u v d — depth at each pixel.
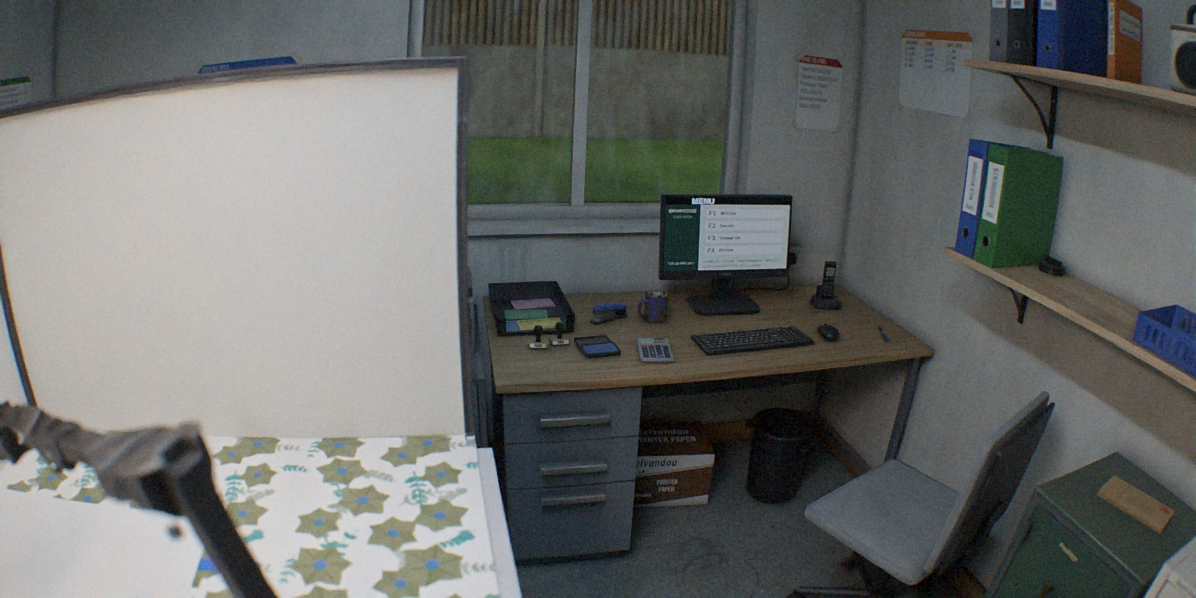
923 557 1.502
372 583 0.865
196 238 1.056
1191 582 0.570
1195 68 0.858
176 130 0.988
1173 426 1.115
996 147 1.489
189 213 1.039
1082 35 1.255
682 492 2.470
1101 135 1.374
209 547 0.443
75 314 1.015
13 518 0.734
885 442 2.468
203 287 1.086
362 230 1.138
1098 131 1.383
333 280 1.151
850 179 2.711
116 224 0.998
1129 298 1.304
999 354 1.840
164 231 1.033
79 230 0.975
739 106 2.613
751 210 2.412
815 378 2.885
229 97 1.001
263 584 0.486
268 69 0.990
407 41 2.182
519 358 2.001
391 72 1.068
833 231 2.767
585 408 1.936
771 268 2.477
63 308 1.003
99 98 0.902
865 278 2.638
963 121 1.974
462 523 1.035
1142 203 1.247
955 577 1.916
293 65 1.001
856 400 2.698
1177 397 1.113
